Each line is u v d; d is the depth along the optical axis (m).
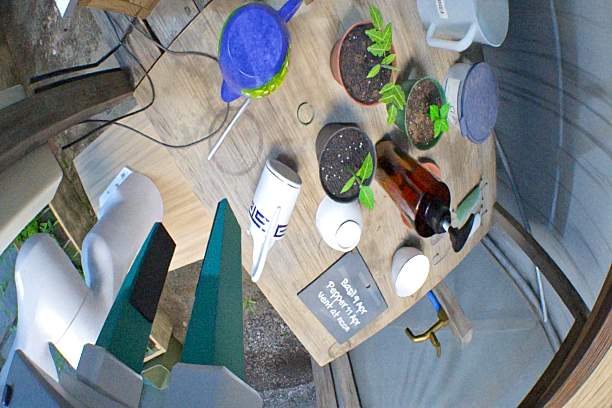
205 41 0.328
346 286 0.505
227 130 0.375
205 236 0.622
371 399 2.240
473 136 0.315
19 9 0.686
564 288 0.187
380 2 0.307
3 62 0.706
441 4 0.239
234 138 0.386
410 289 0.467
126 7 0.235
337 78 0.316
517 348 0.456
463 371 0.600
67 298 0.252
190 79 0.348
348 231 0.394
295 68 0.349
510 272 0.604
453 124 0.359
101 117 1.053
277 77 0.251
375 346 0.954
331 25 0.324
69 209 1.105
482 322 0.670
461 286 0.809
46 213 1.060
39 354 0.203
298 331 0.563
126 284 0.075
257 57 0.229
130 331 0.069
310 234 0.459
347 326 0.558
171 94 0.354
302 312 0.538
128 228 0.440
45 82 0.919
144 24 0.308
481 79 0.277
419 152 0.403
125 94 0.317
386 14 0.314
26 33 0.768
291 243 0.465
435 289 0.657
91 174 0.541
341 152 0.320
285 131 0.385
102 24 0.295
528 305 0.517
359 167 0.329
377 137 0.392
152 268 0.084
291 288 0.508
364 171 0.258
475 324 0.693
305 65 0.348
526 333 0.449
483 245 0.853
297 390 2.012
